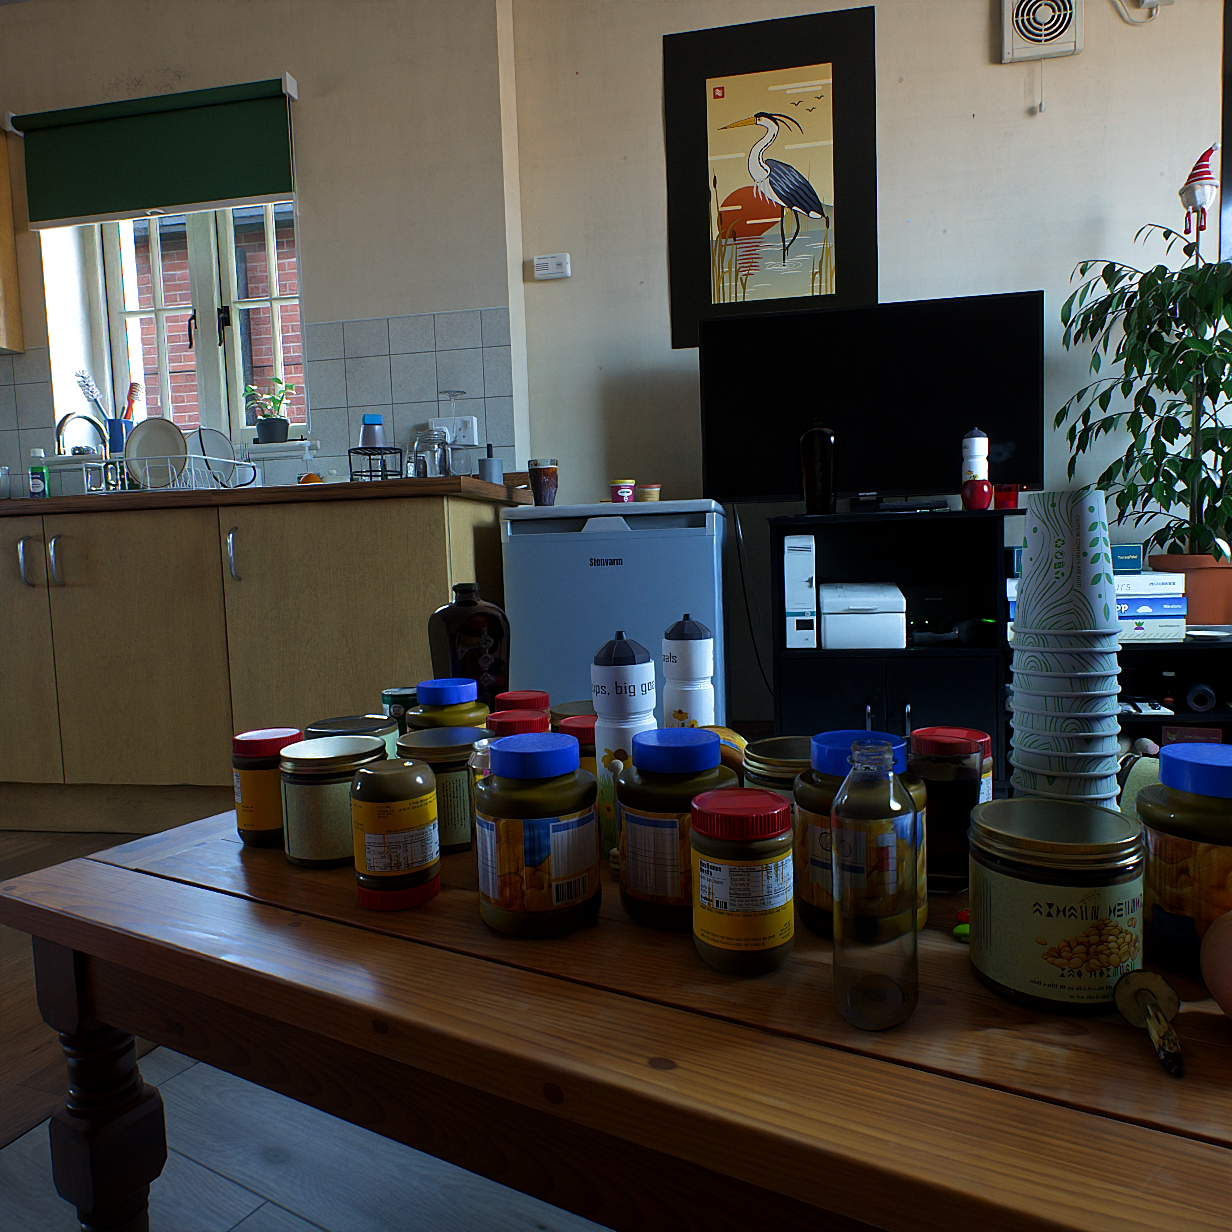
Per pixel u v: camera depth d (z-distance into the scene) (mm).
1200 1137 438
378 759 882
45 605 2305
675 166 2677
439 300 2669
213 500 2171
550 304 2781
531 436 2825
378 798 739
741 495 2503
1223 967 507
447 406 2689
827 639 2270
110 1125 851
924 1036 532
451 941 686
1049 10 2431
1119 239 2481
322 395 2758
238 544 2191
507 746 708
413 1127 628
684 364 2722
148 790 2351
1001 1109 464
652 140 2686
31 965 1604
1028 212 2517
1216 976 512
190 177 2759
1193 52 2413
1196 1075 485
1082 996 543
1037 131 2496
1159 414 2424
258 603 2194
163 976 707
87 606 2283
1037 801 628
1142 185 2460
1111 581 673
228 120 2726
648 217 2706
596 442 2790
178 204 2774
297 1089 688
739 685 2770
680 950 657
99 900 799
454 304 2662
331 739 932
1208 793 581
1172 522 2514
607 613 2188
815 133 2598
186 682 2250
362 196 2686
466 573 2219
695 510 2138
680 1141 478
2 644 2338
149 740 2282
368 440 2186
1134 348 2188
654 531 2153
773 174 2629
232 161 2731
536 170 2755
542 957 653
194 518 2209
